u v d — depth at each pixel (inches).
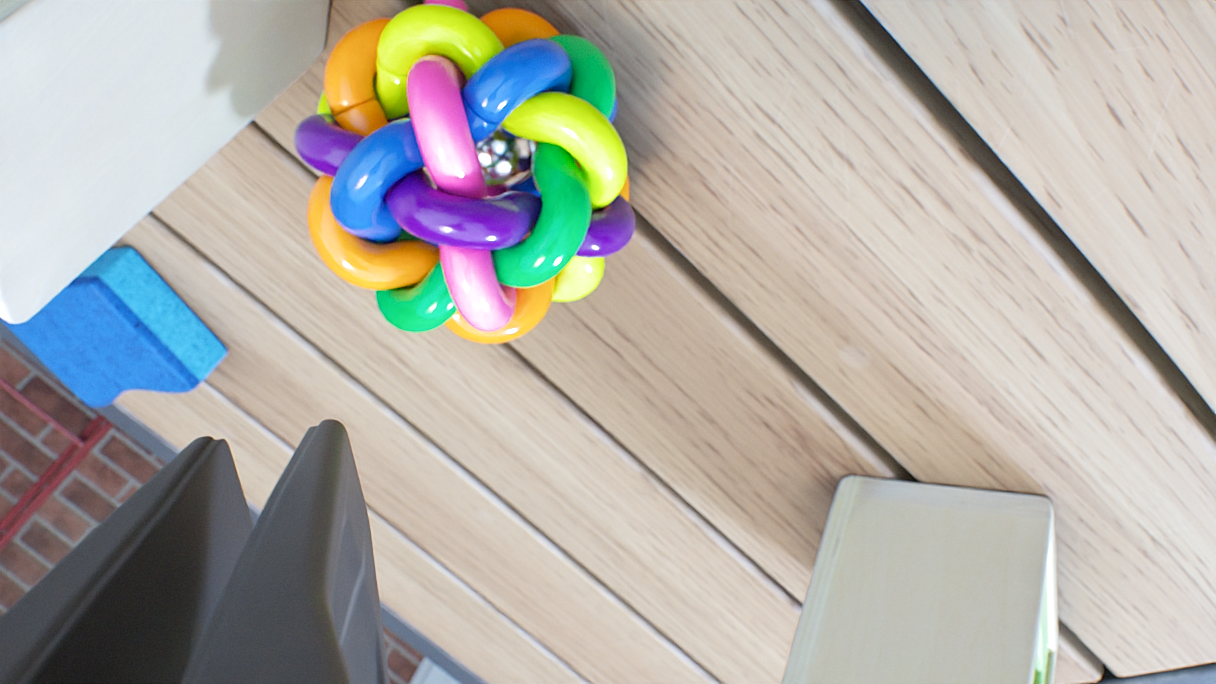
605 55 10.44
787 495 14.39
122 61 8.20
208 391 19.69
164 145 9.58
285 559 2.79
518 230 8.82
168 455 22.74
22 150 7.58
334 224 9.42
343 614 3.14
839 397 12.57
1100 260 9.77
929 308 11.02
